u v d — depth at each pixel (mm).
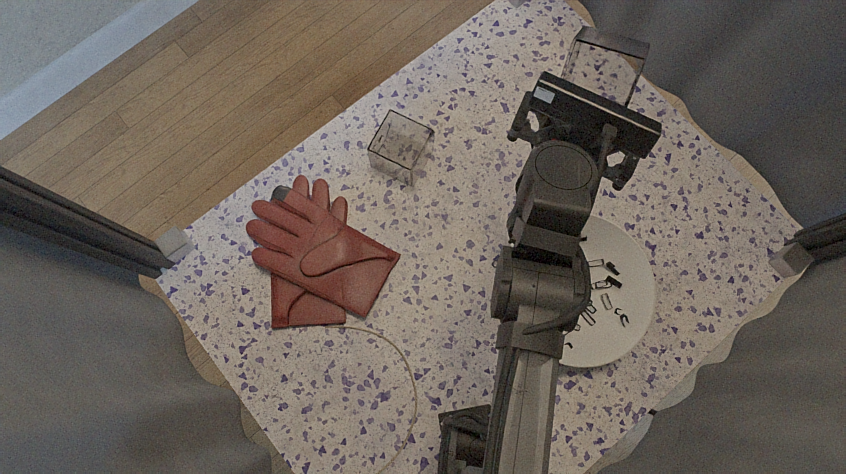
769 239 884
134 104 1799
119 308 678
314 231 853
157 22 1847
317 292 834
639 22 900
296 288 842
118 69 1830
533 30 976
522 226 461
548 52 966
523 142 923
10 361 449
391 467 798
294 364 833
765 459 530
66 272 620
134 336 688
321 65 1836
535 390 441
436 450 804
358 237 853
